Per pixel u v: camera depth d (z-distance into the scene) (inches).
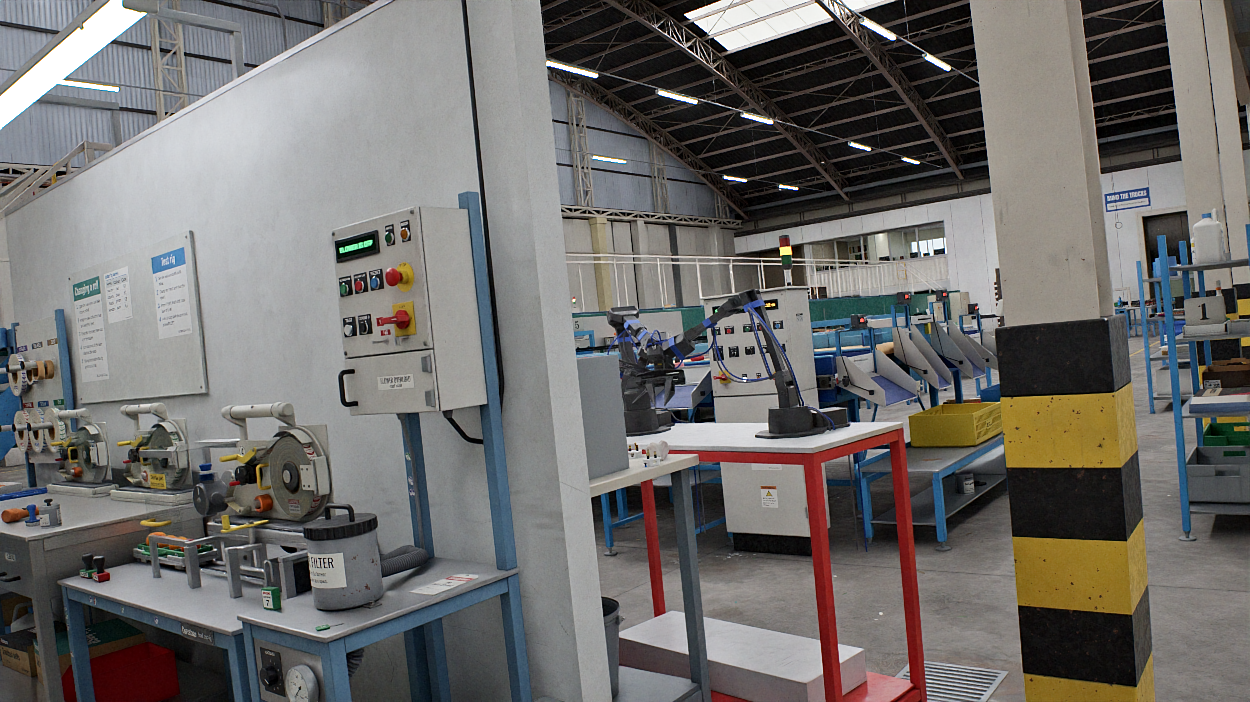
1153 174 1201.02
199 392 118.58
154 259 124.50
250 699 73.61
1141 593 96.00
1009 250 97.05
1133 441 97.71
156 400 128.75
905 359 221.39
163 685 112.48
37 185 183.14
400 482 92.95
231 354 113.53
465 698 88.99
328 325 99.18
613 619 97.93
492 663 85.98
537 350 79.06
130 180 129.40
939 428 209.70
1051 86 93.00
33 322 155.62
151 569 100.62
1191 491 173.62
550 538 79.75
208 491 94.68
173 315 121.87
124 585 93.41
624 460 95.15
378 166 91.51
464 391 76.17
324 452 82.56
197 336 117.80
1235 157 428.04
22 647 126.30
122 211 131.88
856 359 203.13
